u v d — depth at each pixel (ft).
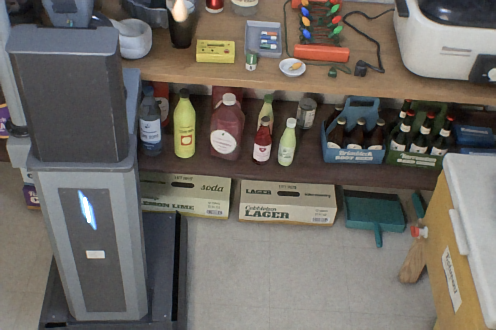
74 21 4.598
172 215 7.340
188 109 6.744
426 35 5.663
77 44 3.953
